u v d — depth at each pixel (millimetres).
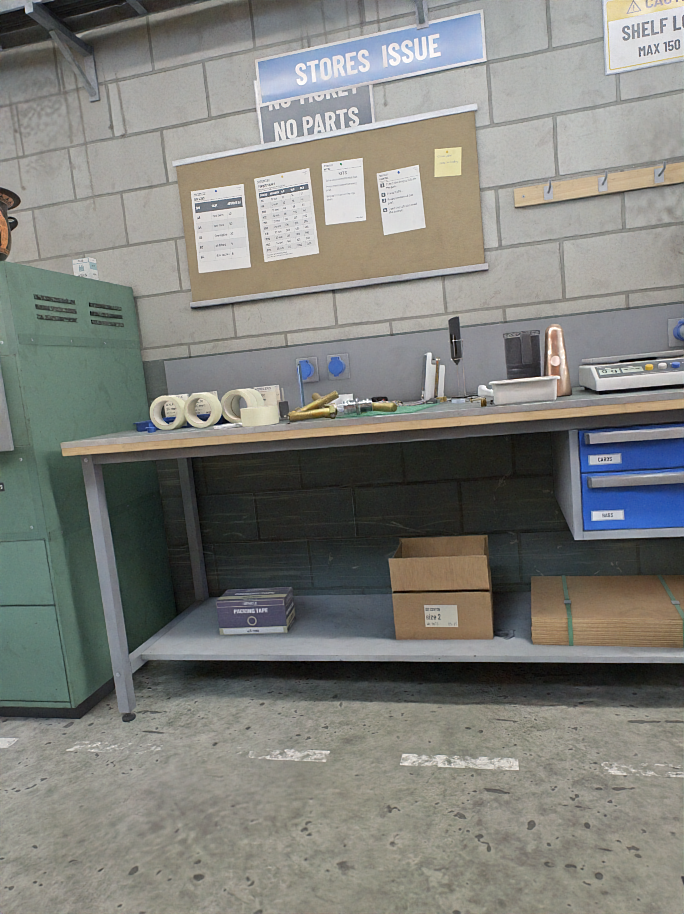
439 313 2299
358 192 2284
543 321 2208
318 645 2047
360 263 2319
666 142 2068
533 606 1974
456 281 2271
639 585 2062
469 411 1634
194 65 2364
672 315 2118
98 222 2535
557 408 1586
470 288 2264
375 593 2503
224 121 2370
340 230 2318
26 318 1947
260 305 2439
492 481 2343
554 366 1777
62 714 2106
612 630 1836
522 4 2102
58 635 2016
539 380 1624
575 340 2194
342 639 2075
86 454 1896
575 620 1858
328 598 2474
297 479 2506
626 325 2153
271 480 2530
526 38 2114
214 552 2630
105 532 1977
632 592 2009
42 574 1997
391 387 2355
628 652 1795
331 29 2242
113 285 2409
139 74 2414
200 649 2107
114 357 2384
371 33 2216
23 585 2018
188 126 2402
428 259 2266
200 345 2515
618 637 1833
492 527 2367
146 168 2460
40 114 2523
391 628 2125
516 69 2133
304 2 2249
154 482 2600
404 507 2429
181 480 2536
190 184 2415
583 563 2314
